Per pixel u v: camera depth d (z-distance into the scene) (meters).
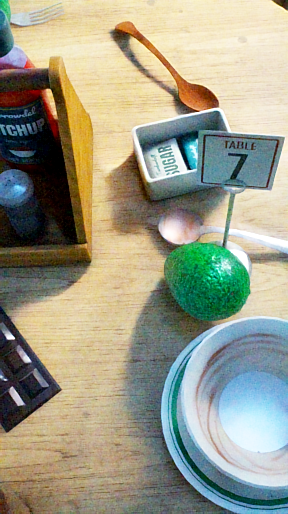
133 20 0.773
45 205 0.646
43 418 0.552
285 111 0.693
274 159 0.428
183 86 0.709
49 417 0.552
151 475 0.525
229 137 0.412
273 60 0.729
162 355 0.572
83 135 0.602
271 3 0.772
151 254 0.621
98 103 0.715
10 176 0.556
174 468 0.526
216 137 0.414
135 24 0.769
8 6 0.717
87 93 0.723
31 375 0.563
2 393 0.560
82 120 0.600
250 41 0.745
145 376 0.564
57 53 0.755
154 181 0.612
